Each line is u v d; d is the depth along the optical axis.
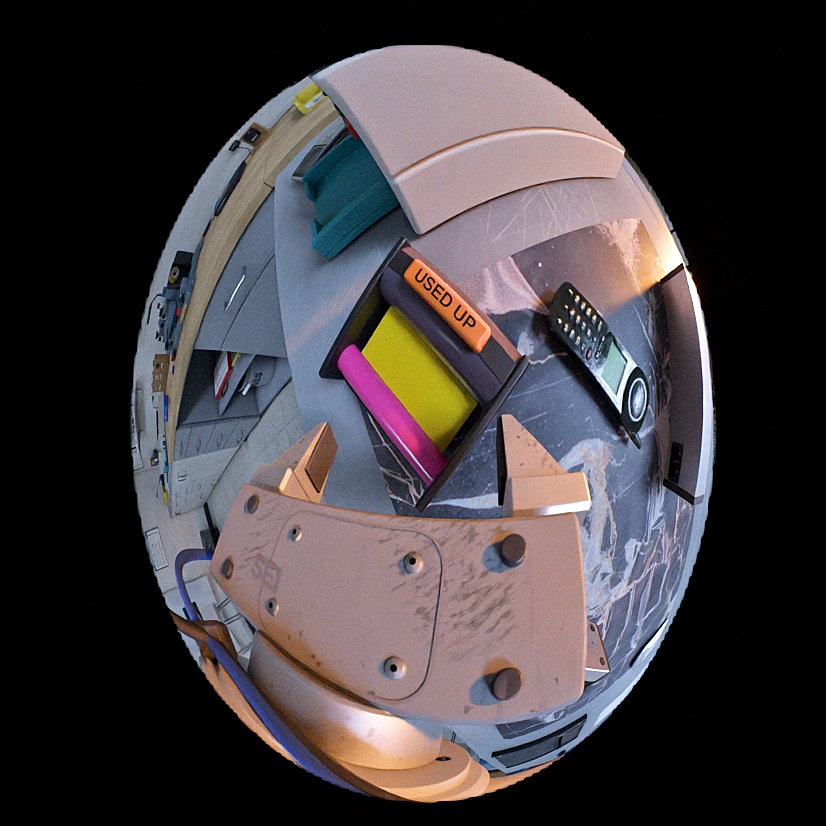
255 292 0.537
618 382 0.127
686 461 0.079
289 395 1.358
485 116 0.070
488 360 0.132
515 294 0.161
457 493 0.183
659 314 0.112
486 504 0.178
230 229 0.294
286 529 0.058
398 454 0.195
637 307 0.124
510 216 0.156
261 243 0.409
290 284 0.223
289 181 0.227
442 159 0.102
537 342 0.159
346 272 0.201
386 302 0.175
